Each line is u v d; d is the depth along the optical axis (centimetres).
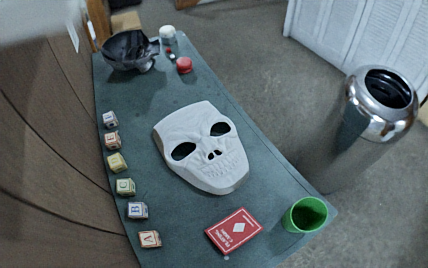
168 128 42.4
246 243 21.9
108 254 12.1
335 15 169.9
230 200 30.9
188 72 65.7
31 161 12.3
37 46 26.0
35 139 15.4
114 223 20.8
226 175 33.0
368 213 60.0
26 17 5.3
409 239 35.2
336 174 66.2
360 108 56.5
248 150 42.1
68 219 11.5
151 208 27.8
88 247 10.3
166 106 53.4
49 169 14.8
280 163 38.5
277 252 19.4
